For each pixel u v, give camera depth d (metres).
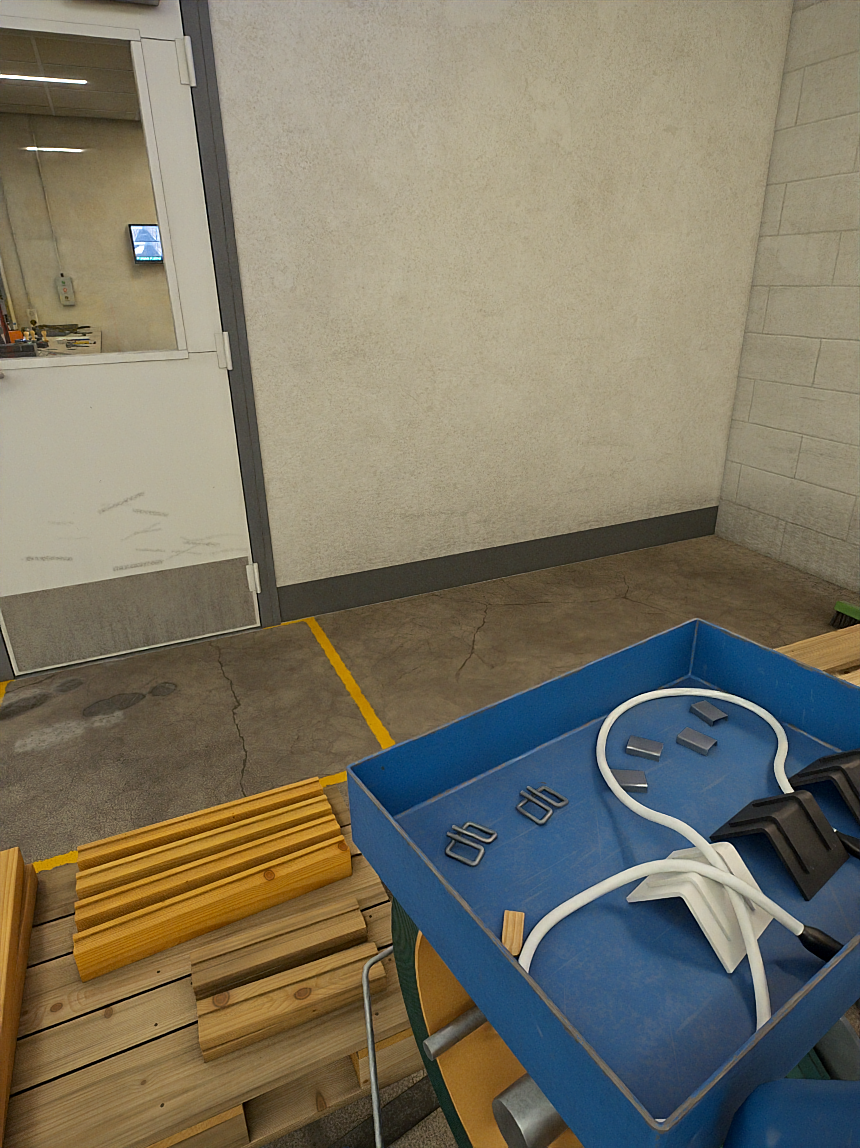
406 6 2.175
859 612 2.508
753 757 0.593
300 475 2.568
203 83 2.023
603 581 3.060
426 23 2.215
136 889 1.298
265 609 2.687
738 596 2.891
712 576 3.086
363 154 2.274
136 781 1.892
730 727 0.633
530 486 3.004
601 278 2.790
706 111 2.720
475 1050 0.896
